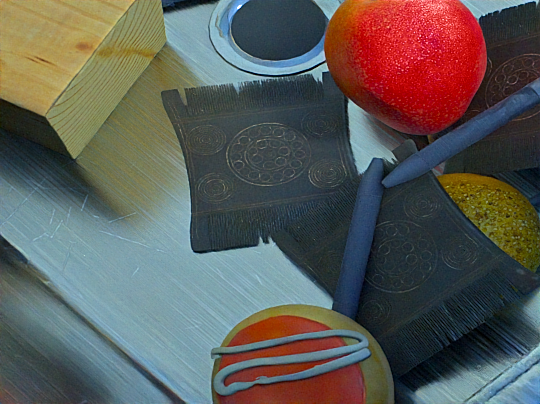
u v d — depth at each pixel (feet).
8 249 1.789
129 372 1.643
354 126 1.838
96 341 1.676
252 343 1.595
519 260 1.674
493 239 1.662
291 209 1.788
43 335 1.424
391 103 1.671
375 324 1.690
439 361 1.729
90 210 1.809
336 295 1.678
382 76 1.637
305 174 1.803
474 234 1.621
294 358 1.565
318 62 1.865
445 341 1.644
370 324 1.694
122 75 1.776
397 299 1.674
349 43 1.649
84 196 1.816
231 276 1.773
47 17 1.567
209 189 1.800
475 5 1.892
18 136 1.847
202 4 1.905
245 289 1.767
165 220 1.801
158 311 1.761
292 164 1.808
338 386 1.553
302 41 1.880
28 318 1.452
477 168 1.770
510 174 1.809
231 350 1.609
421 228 1.658
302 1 1.900
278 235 1.770
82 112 1.699
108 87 1.745
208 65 1.874
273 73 1.861
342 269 1.672
